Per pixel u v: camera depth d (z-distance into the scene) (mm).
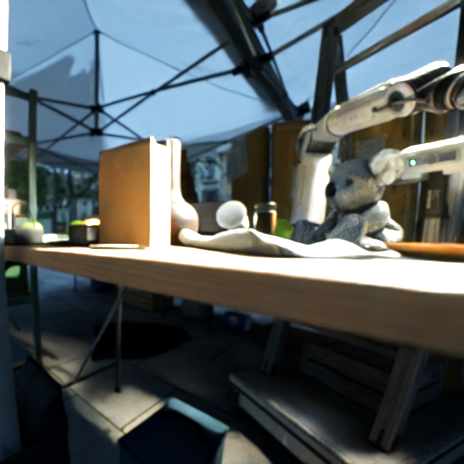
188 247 450
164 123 3049
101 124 3405
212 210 695
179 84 1666
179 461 539
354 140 1272
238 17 1039
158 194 432
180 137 3241
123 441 605
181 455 556
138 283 224
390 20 1350
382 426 560
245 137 1716
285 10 1128
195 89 2419
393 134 1087
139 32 1790
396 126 1071
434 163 442
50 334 1838
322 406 740
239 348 1570
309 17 1302
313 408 735
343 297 113
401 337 96
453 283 94
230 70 1399
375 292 103
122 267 238
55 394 484
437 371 685
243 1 1109
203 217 680
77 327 1995
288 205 1503
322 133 639
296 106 2194
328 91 863
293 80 1819
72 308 2531
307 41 1473
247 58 1265
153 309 2405
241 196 1811
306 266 161
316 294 122
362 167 390
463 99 289
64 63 2433
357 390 738
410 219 1057
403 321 95
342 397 775
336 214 470
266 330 1756
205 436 610
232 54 1668
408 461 510
